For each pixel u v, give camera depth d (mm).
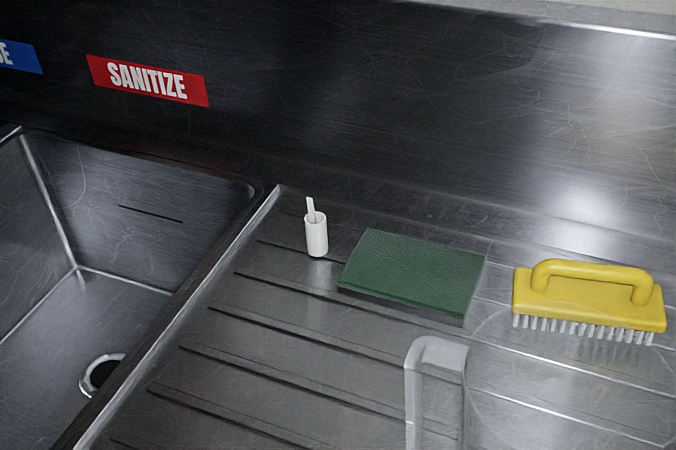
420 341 732
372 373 704
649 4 708
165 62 954
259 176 949
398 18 772
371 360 717
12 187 1077
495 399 674
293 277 813
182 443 654
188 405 683
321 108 896
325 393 684
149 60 964
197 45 912
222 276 820
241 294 797
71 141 1042
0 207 1064
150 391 697
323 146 935
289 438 648
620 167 778
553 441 637
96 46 988
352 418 665
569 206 838
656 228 809
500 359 710
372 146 901
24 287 1150
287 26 838
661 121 726
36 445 980
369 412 670
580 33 702
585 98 743
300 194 931
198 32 898
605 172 789
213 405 680
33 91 1108
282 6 823
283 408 678
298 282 802
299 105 907
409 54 795
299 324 758
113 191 1076
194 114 995
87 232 1180
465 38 755
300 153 960
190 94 973
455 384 688
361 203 897
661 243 812
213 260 827
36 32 1019
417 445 640
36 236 1149
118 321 1151
